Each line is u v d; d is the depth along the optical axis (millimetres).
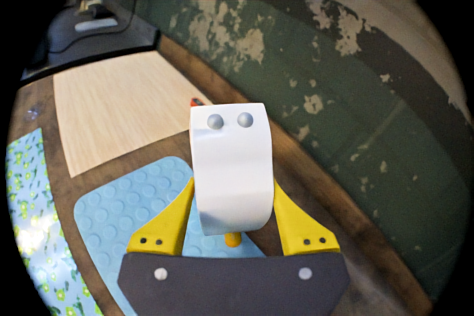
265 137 152
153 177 313
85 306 159
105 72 440
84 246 207
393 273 332
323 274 84
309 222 125
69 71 392
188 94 494
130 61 510
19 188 187
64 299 148
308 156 404
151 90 454
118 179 285
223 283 81
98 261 201
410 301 306
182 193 151
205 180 148
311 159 401
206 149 145
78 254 196
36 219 184
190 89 511
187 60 537
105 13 723
